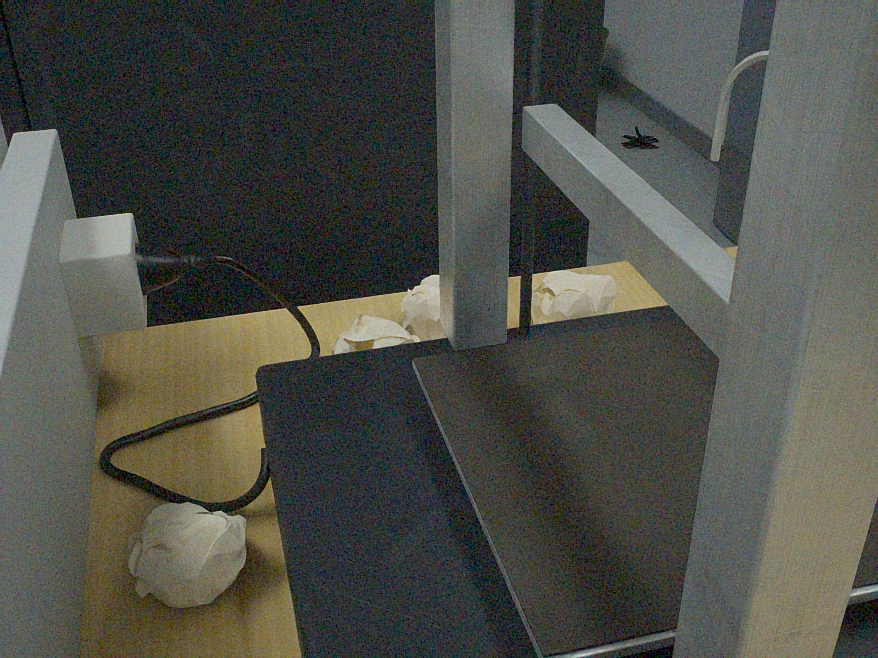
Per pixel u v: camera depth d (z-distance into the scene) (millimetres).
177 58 770
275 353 752
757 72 2656
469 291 599
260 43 780
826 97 216
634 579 418
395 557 464
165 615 527
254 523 588
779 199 240
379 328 688
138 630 519
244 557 529
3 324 460
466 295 600
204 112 797
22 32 733
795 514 270
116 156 796
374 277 913
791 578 284
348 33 794
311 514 491
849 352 244
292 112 815
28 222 558
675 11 3589
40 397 500
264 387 590
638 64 3948
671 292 400
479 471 482
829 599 294
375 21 794
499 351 576
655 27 3759
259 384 595
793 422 252
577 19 836
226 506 586
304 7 775
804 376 244
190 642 511
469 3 510
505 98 542
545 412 523
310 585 449
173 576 501
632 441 500
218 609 530
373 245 896
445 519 486
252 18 769
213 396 704
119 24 747
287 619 523
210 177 825
